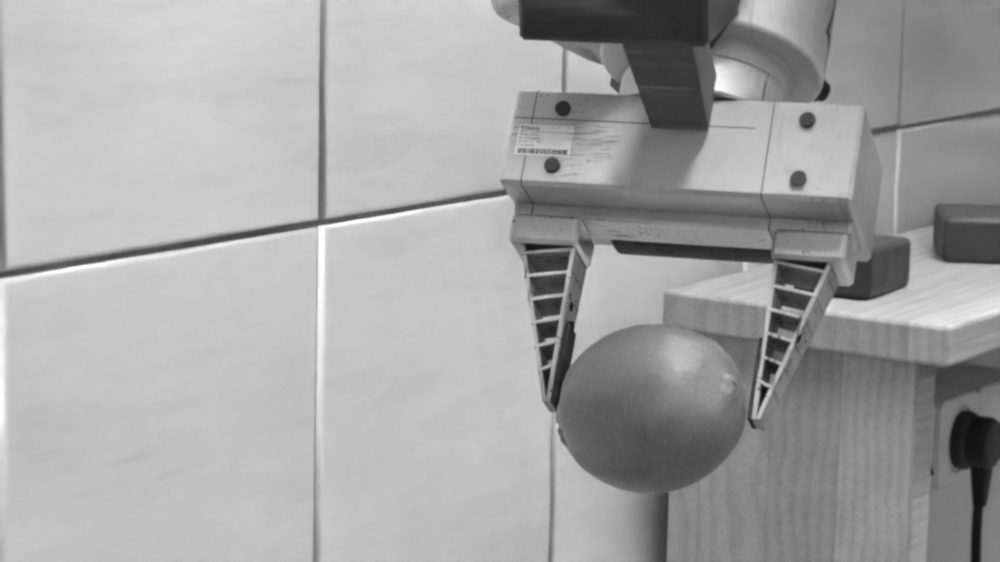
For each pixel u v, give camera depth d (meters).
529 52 1.293
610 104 0.966
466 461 1.285
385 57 1.192
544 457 1.347
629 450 0.909
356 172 1.183
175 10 1.067
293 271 1.153
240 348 1.127
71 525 1.048
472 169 1.262
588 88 1.343
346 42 1.166
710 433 0.908
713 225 0.954
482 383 1.290
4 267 1.001
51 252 1.021
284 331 1.152
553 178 0.959
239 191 1.114
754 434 1.379
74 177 1.027
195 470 1.110
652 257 1.418
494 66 1.268
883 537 1.342
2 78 0.989
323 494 1.188
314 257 1.165
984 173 1.789
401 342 1.228
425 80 1.221
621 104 0.964
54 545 1.041
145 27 1.053
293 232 1.151
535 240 0.968
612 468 0.917
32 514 1.028
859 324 1.325
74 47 1.020
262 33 1.116
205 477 1.116
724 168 0.942
